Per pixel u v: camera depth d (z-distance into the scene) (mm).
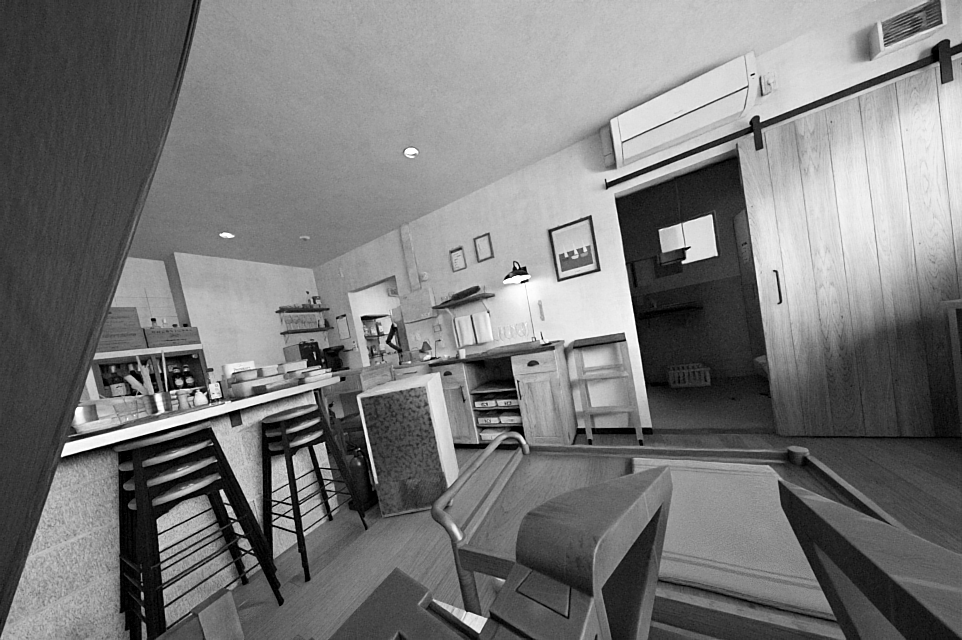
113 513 1175
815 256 1699
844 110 1576
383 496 1806
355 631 63
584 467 701
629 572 84
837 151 1607
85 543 1108
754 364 3180
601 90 1765
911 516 1146
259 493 1626
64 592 1054
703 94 1719
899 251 1551
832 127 1604
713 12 1405
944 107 1426
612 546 65
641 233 3548
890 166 1528
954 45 1418
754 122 1743
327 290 3913
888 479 1356
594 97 1812
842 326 1686
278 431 1510
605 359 2366
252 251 3075
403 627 61
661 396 3116
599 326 2354
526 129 1987
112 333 2161
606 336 2297
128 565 1144
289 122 1564
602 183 2209
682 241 3411
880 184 1551
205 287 2929
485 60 1425
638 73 1689
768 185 1752
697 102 1736
